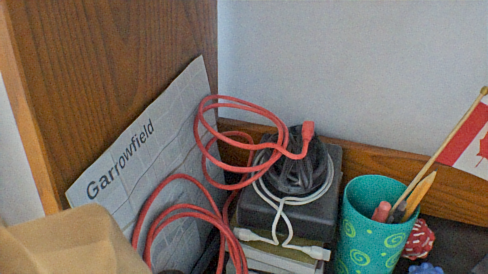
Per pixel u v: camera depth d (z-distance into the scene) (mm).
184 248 497
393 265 477
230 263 500
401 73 553
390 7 513
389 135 606
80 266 212
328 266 535
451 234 589
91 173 328
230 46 596
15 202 945
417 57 536
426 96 561
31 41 249
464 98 548
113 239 180
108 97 341
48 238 195
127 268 178
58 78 279
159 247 441
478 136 460
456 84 541
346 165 607
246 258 489
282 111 631
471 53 516
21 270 249
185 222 493
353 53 555
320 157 519
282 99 620
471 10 490
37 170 291
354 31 539
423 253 533
